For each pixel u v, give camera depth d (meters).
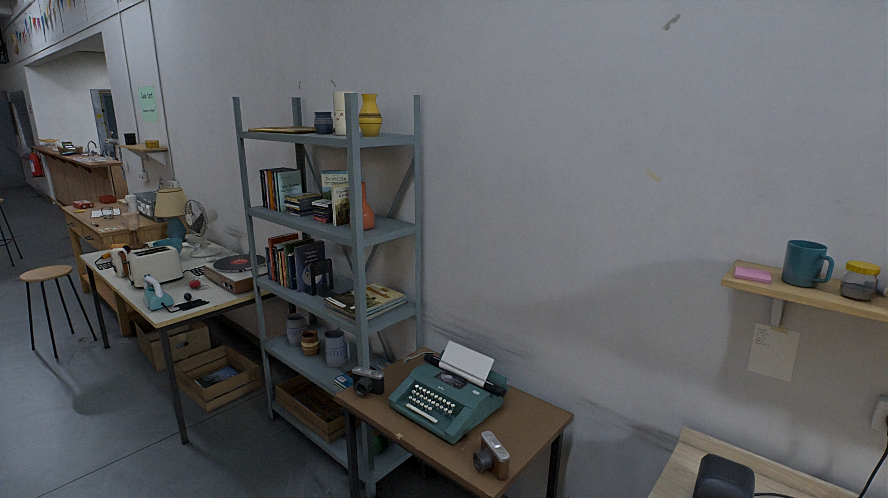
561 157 1.538
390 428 1.569
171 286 2.676
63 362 3.217
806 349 1.187
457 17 1.691
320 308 2.074
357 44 2.073
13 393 2.847
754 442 1.318
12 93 9.292
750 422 1.315
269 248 2.348
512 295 1.794
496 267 1.818
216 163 3.307
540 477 1.895
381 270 2.300
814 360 1.180
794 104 1.099
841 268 1.103
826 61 1.041
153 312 2.335
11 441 2.429
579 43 1.416
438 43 1.773
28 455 2.334
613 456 1.644
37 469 2.244
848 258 1.090
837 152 1.063
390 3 1.891
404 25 1.867
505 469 1.339
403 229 1.934
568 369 1.695
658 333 1.444
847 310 0.957
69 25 5.266
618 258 1.481
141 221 3.689
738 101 1.175
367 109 1.767
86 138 8.744
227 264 2.748
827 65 1.041
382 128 2.080
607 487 1.688
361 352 1.891
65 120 8.439
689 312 1.368
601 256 1.518
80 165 6.028
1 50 8.897
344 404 1.718
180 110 3.549
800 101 1.090
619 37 1.335
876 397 1.105
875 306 0.952
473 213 1.837
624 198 1.427
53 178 8.244
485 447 1.407
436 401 1.649
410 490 2.182
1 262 5.281
